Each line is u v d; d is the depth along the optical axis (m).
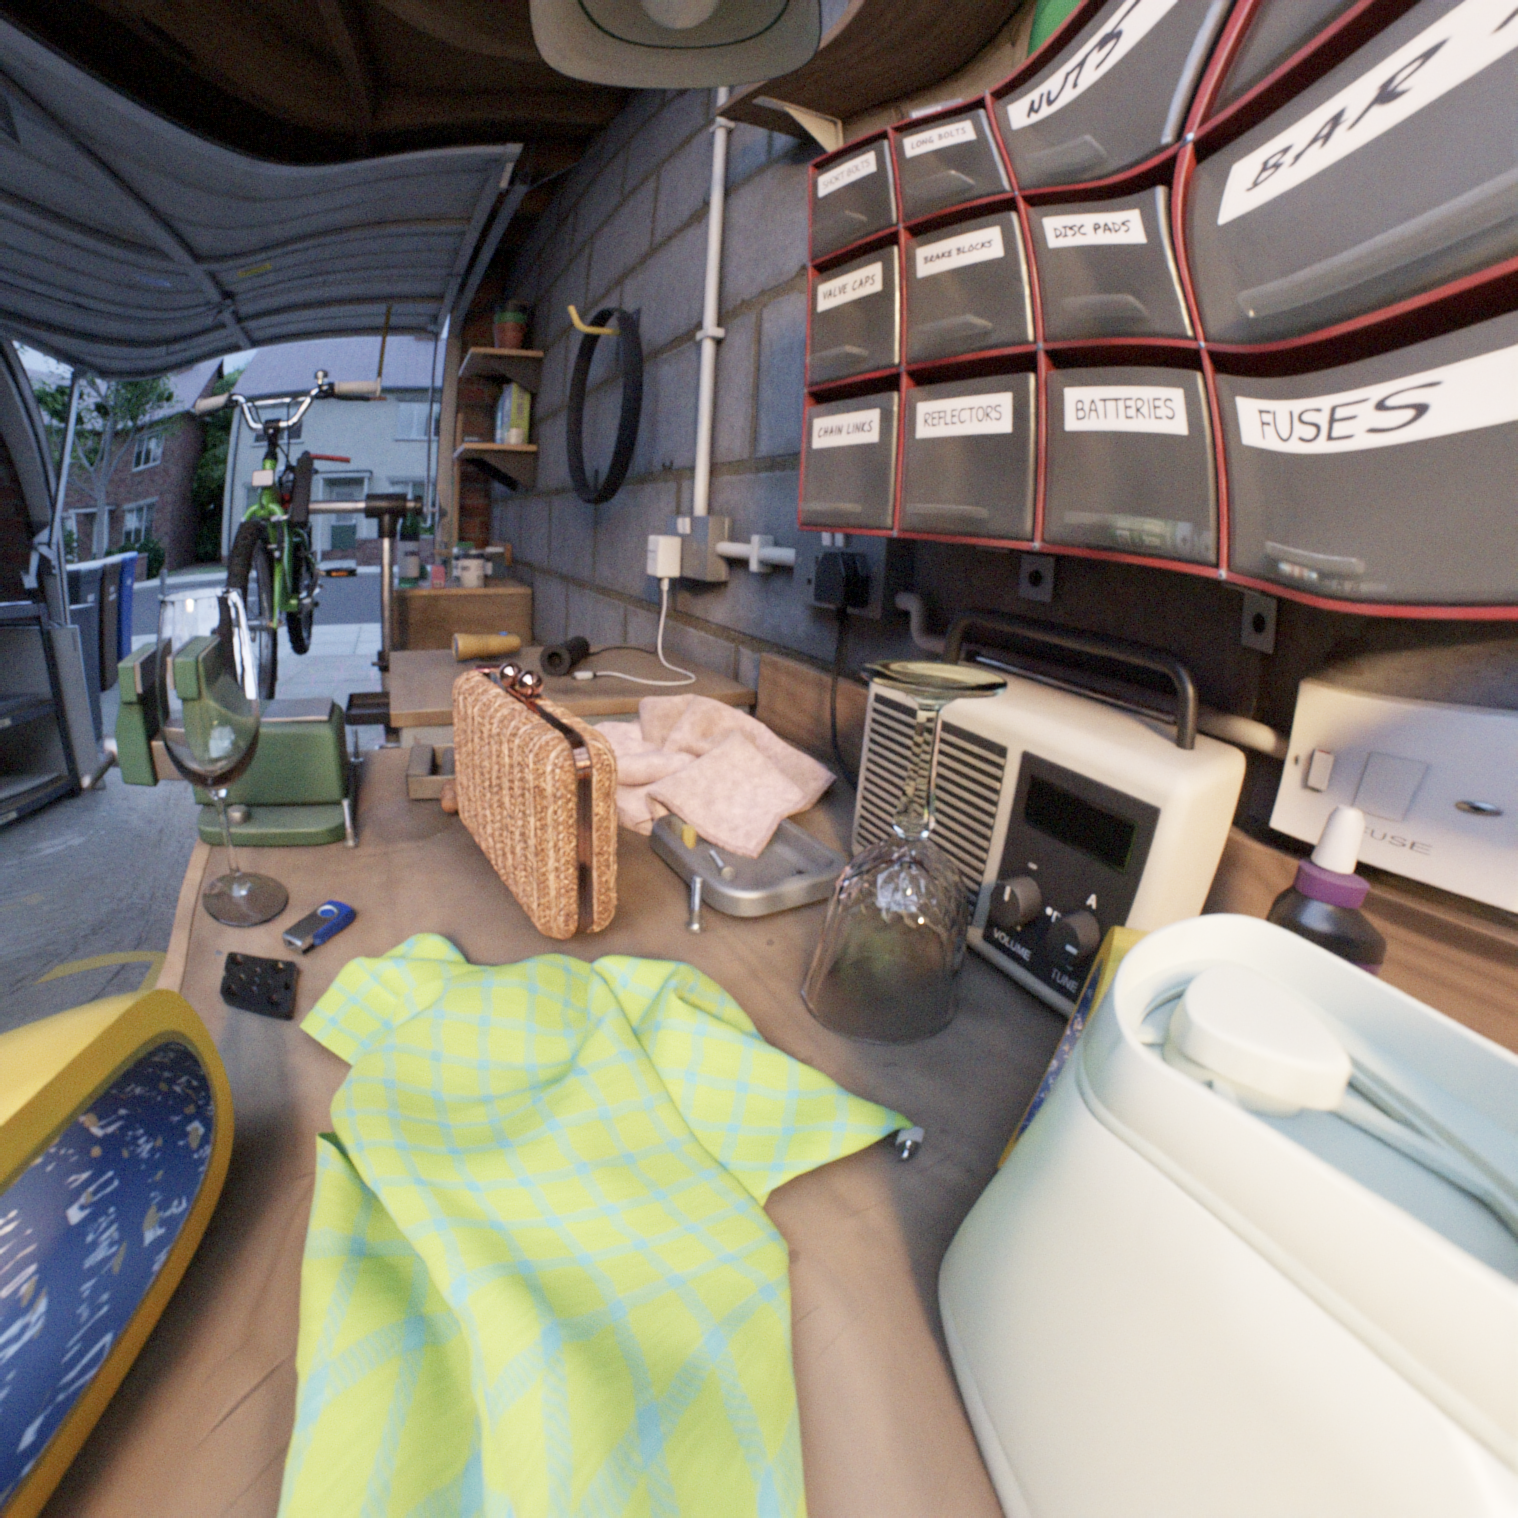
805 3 0.213
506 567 2.565
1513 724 0.180
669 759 0.573
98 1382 0.116
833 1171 0.204
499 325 1.952
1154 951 0.120
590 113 1.412
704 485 0.954
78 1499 0.114
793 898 0.406
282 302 2.158
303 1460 0.105
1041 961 0.298
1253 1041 0.076
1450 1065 0.082
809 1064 0.275
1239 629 0.320
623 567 1.325
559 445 1.780
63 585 2.014
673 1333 0.114
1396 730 0.197
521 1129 0.193
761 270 0.814
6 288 1.554
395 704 0.708
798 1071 0.246
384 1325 0.114
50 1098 0.093
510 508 2.474
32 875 1.368
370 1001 0.272
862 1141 0.205
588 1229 0.150
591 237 1.532
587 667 0.949
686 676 0.925
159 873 1.595
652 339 1.162
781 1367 0.109
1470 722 0.185
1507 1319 0.055
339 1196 0.133
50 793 1.697
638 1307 0.119
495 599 2.061
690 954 0.363
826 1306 0.129
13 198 1.166
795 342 0.757
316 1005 0.256
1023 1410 0.096
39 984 1.035
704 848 0.487
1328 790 0.220
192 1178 0.130
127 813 1.885
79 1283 0.121
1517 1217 0.072
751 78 0.277
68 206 1.165
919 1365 0.119
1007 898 0.307
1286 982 0.098
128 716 0.376
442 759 0.602
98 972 1.062
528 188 1.467
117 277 1.402
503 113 1.301
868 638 0.671
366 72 1.004
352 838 0.443
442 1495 0.103
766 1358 0.109
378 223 1.616
